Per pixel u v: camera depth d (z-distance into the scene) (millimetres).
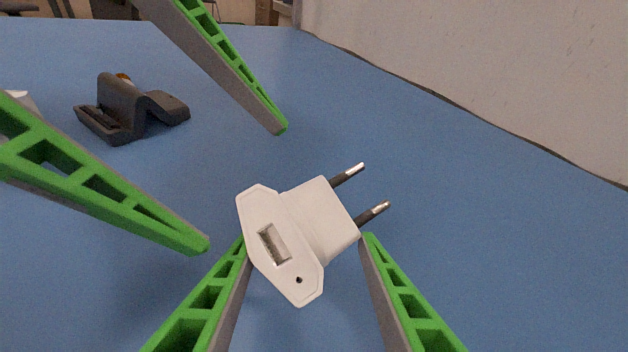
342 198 283
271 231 79
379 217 270
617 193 398
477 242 266
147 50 523
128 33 585
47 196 54
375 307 73
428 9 577
